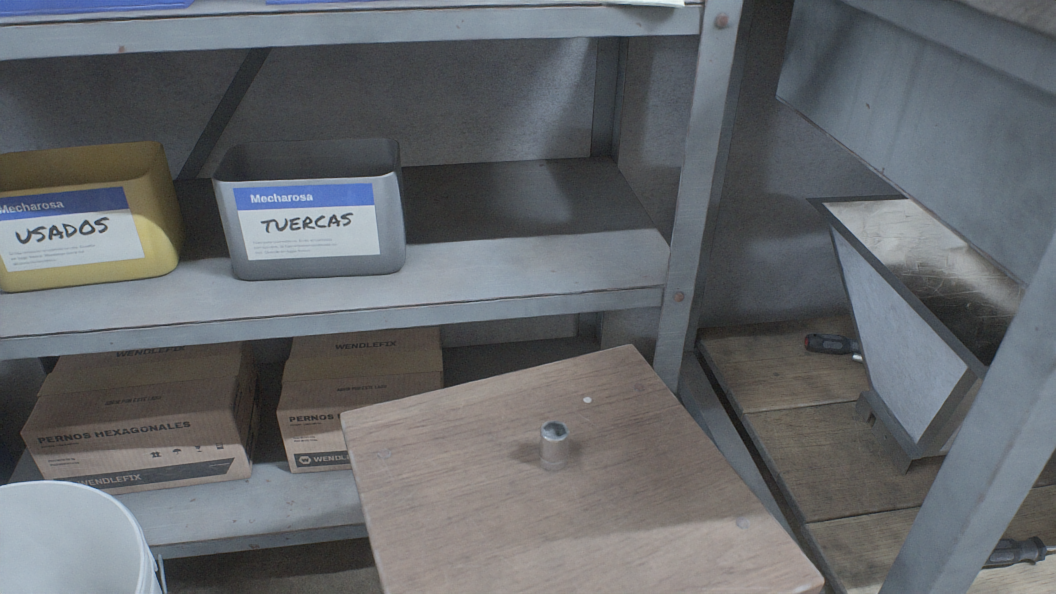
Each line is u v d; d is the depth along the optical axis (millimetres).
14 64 893
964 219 597
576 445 662
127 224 746
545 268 821
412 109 1015
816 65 800
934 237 1026
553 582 543
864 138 725
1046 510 914
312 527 927
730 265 1262
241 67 935
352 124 1012
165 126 970
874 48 696
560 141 1079
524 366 1205
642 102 1066
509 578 545
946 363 782
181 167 1005
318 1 596
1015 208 543
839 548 865
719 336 1217
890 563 847
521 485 621
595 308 801
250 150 812
